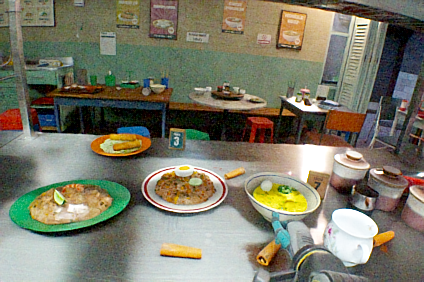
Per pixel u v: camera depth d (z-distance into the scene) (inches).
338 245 18.26
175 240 20.20
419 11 18.49
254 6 127.46
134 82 108.84
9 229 18.84
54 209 19.88
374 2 18.06
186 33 129.85
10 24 29.71
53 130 133.73
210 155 36.26
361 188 25.43
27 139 35.39
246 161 35.44
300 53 138.89
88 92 91.96
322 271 10.63
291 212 20.32
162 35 128.71
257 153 38.49
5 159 29.40
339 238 18.28
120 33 126.76
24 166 28.40
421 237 22.28
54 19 119.85
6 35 120.18
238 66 138.80
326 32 135.43
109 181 25.83
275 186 25.65
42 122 124.88
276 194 24.08
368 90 137.69
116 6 121.37
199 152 36.91
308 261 12.15
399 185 24.81
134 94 97.81
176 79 138.54
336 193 29.26
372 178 26.70
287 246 15.40
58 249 17.84
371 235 18.63
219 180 28.26
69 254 17.57
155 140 39.77
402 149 42.79
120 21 124.35
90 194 22.21
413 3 18.21
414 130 167.93
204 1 124.57
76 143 36.00
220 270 17.80
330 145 97.71
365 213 24.55
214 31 130.69
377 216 25.35
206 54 134.85
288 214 20.41
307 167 35.35
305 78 144.70
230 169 32.71
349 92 141.48
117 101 93.99
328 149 42.87
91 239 19.27
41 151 32.51
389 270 18.41
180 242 20.04
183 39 130.87
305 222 23.75
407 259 19.53
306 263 12.21
